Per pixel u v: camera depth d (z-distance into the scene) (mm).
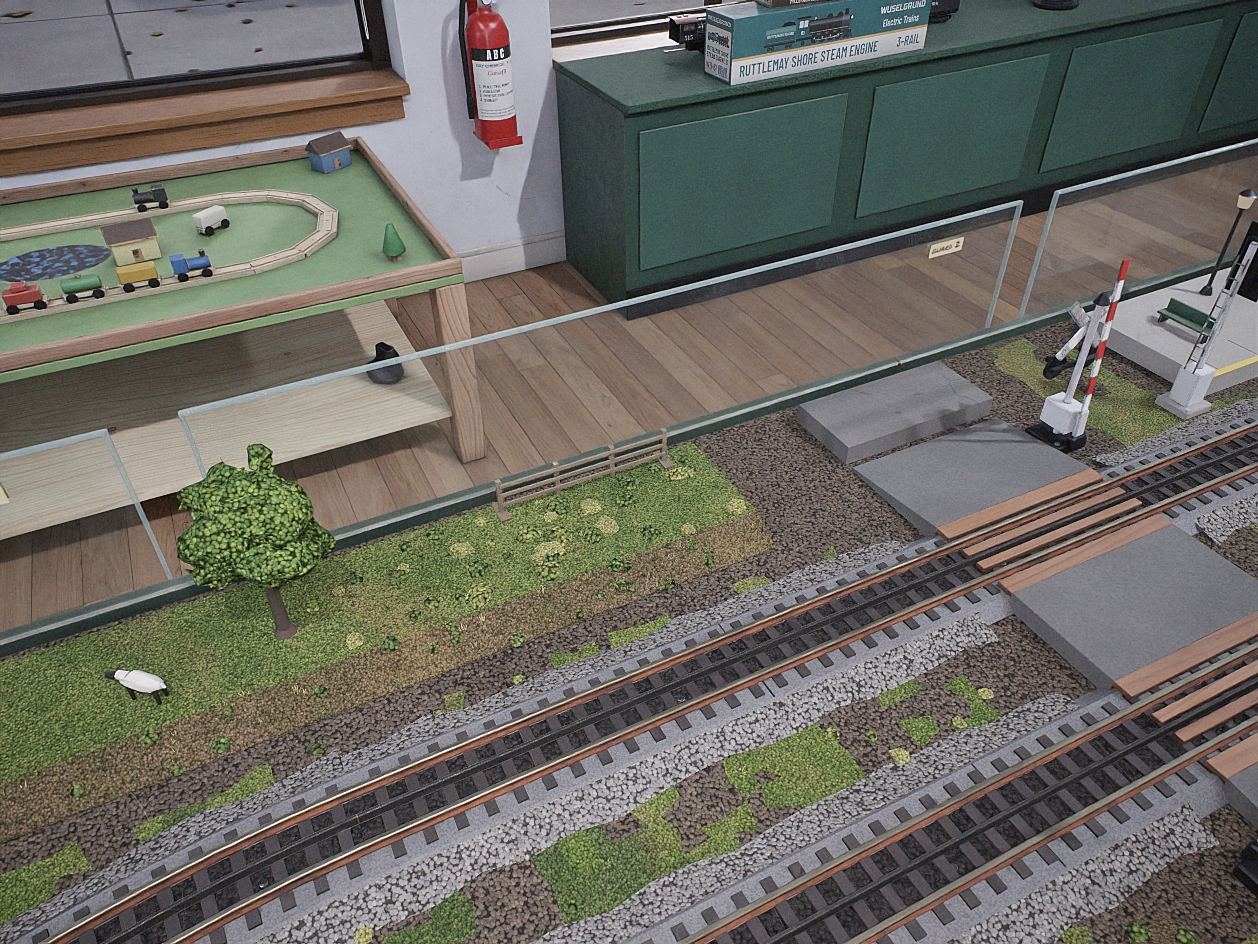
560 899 470
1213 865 483
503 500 716
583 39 2639
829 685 566
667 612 622
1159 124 3089
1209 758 520
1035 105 2789
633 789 515
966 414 782
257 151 2296
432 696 570
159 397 2028
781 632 596
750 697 556
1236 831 498
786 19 2267
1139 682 556
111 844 499
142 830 504
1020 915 458
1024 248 2859
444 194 2568
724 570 653
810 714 554
